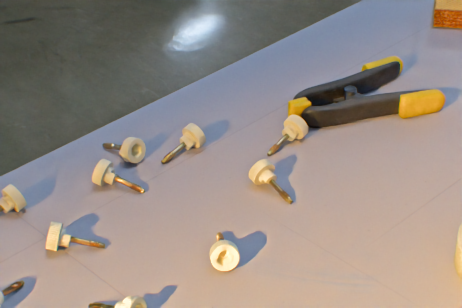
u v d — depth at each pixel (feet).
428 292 2.585
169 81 9.517
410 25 3.857
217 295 2.593
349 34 3.805
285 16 10.627
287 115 3.326
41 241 2.796
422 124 3.261
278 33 10.301
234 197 2.949
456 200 2.913
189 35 10.307
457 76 3.519
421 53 3.666
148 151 3.164
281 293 2.594
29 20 10.672
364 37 3.782
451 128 3.237
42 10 10.880
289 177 3.028
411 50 3.687
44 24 10.593
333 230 2.808
